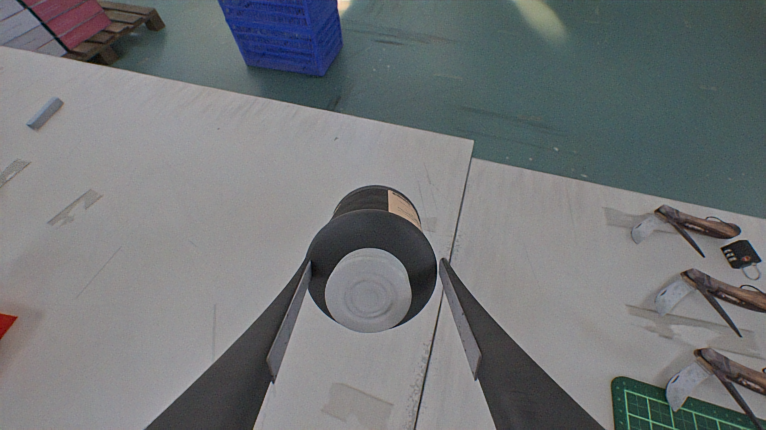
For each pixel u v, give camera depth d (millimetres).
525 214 498
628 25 2227
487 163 561
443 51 2076
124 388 370
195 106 667
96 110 665
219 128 626
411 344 392
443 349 388
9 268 460
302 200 521
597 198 513
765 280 431
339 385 368
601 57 2004
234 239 481
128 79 727
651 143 1565
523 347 388
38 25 1761
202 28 2308
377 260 155
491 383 105
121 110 663
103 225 500
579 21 2271
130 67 2031
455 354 384
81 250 475
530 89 1829
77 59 1868
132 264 460
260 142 601
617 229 480
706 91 1790
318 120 635
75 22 1912
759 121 1642
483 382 112
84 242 483
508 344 118
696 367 365
